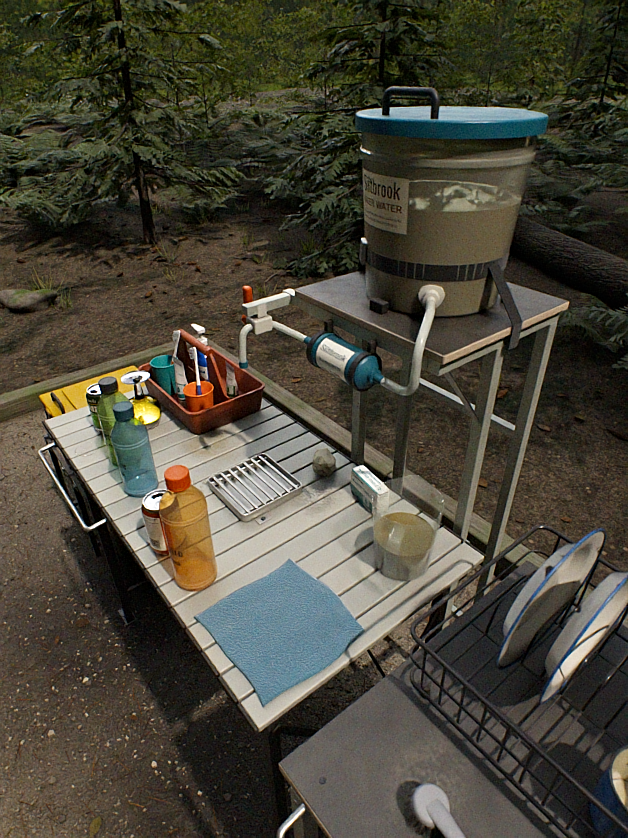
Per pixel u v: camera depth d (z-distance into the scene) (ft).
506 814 1.986
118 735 4.945
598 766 2.116
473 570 6.518
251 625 2.869
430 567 3.199
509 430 3.473
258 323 3.127
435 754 2.172
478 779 2.090
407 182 2.417
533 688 2.396
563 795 2.034
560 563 1.989
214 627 2.857
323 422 8.605
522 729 2.183
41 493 7.792
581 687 2.394
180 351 4.802
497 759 2.042
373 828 1.959
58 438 4.376
